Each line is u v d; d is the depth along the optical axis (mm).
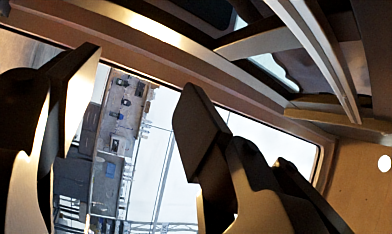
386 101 170
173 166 4000
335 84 179
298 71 519
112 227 2964
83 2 203
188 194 4276
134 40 427
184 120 71
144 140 3601
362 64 302
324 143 1000
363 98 245
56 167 1944
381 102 183
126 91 2924
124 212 3444
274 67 4376
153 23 243
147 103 3028
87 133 2201
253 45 224
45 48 1326
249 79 371
